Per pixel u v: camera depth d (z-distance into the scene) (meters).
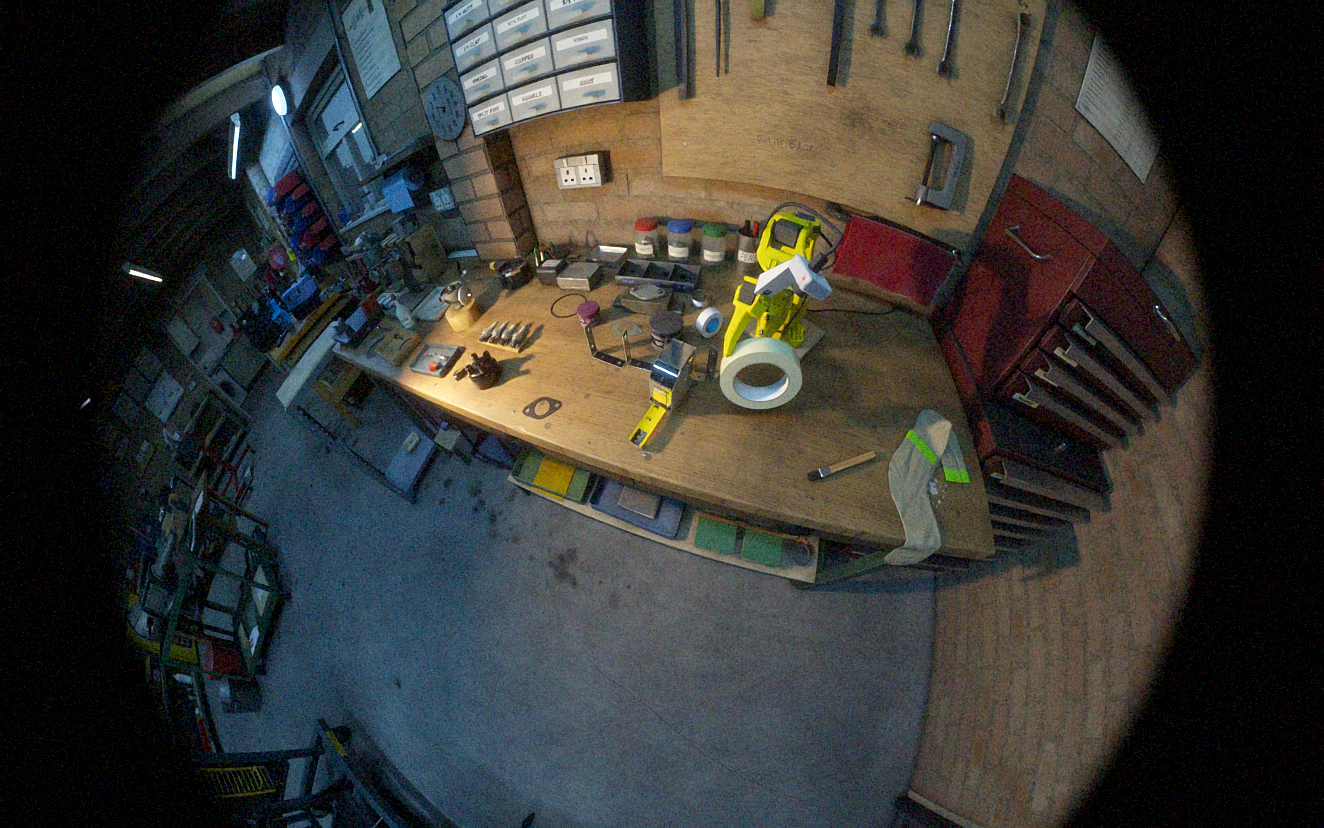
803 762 0.618
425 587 1.083
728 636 0.963
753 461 0.428
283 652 0.673
